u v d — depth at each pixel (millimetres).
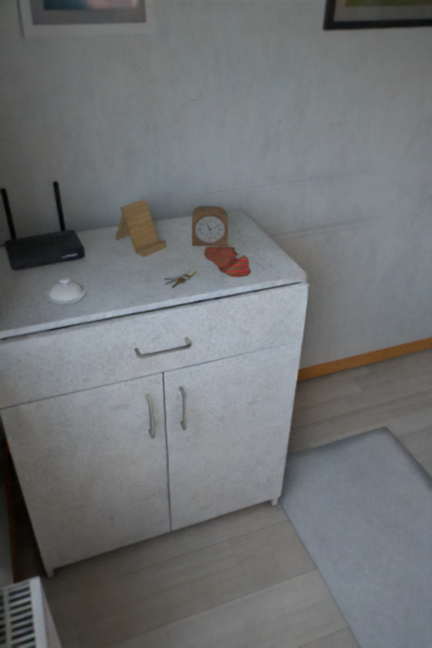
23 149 1532
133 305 1263
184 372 1404
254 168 1824
